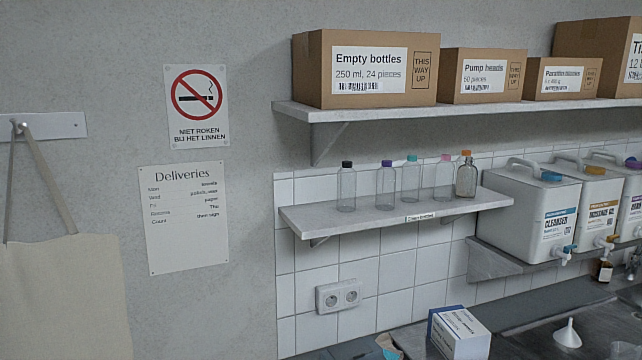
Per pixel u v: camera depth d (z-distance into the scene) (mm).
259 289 1249
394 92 973
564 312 1562
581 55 1351
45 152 941
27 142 923
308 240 1263
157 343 1163
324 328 1372
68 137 938
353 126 1236
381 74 949
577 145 1642
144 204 1050
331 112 890
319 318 1354
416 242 1437
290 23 1086
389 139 1298
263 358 1317
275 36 1079
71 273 975
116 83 962
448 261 1521
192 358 1218
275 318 1297
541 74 1158
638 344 1387
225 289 1204
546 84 1175
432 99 1014
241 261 1202
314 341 1369
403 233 1404
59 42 900
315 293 1318
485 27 1335
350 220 1095
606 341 1427
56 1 880
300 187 1207
